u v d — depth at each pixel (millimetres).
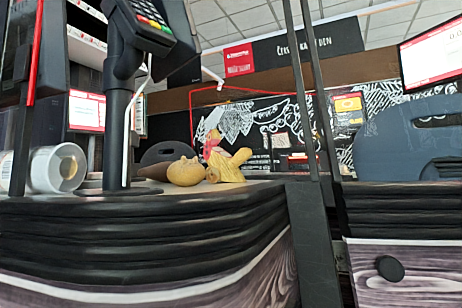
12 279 371
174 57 537
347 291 1723
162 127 4089
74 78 1876
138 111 1963
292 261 621
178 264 306
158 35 386
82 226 315
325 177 1181
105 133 469
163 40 396
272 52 3477
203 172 579
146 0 470
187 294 315
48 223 337
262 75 6583
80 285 318
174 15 505
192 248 312
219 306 329
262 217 444
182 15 501
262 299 411
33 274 330
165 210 315
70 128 1595
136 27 369
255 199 407
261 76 6590
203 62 5985
